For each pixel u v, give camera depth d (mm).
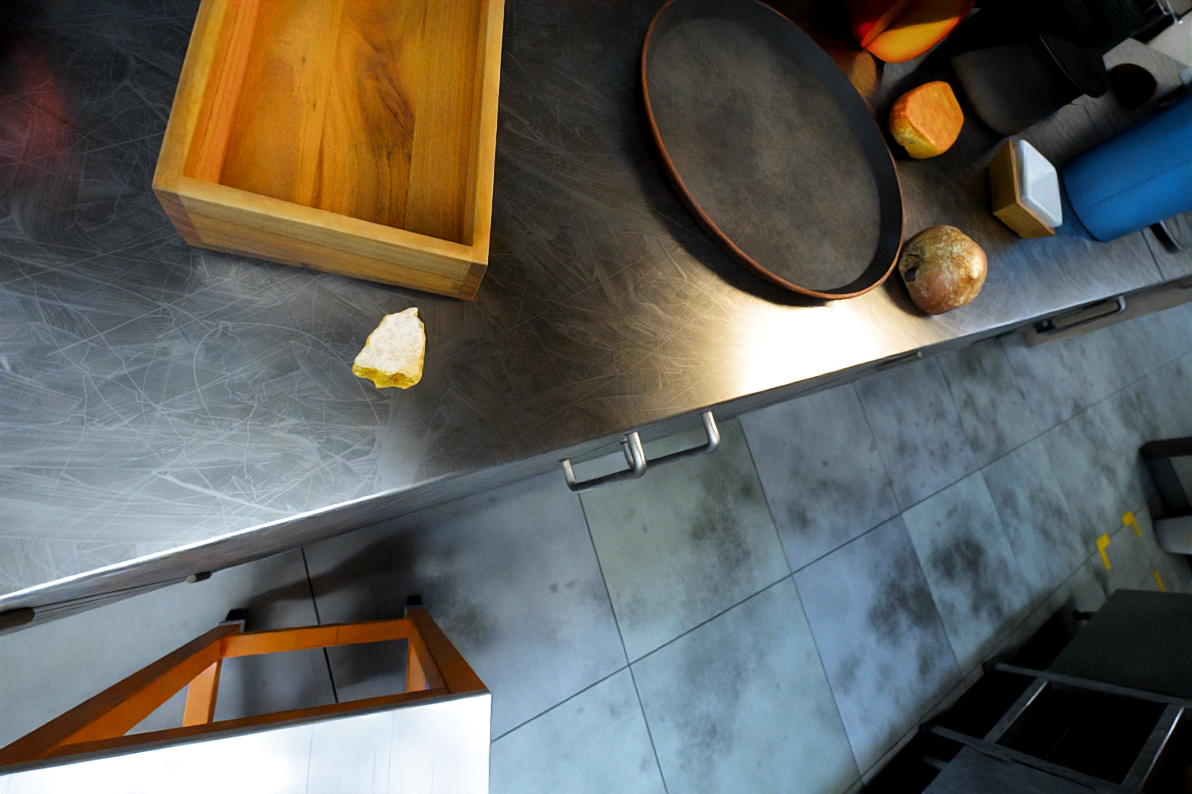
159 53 275
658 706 1189
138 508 226
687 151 443
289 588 927
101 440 226
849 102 576
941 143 592
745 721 1283
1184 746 1263
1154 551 2569
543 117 385
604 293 371
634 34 456
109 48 265
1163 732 1254
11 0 251
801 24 595
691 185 435
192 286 256
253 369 259
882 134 573
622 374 360
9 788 293
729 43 512
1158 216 806
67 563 211
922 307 548
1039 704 1521
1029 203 664
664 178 428
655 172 425
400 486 276
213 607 873
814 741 1362
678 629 1261
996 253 680
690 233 426
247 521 242
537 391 327
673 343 388
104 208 248
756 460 1514
